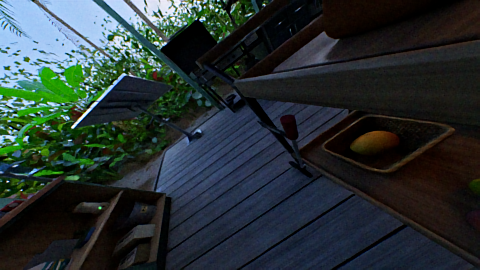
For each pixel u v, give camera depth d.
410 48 0.076
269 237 0.577
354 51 0.104
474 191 0.229
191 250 0.740
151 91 1.550
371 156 0.366
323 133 0.481
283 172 0.770
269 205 0.677
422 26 0.081
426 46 0.071
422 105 0.062
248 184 0.848
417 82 0.055
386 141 0.325
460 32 0.063
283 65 0.181
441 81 0.050
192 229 0.840
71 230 0.835
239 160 1.073
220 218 0.783
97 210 0.818
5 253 0.628
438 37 0.068
